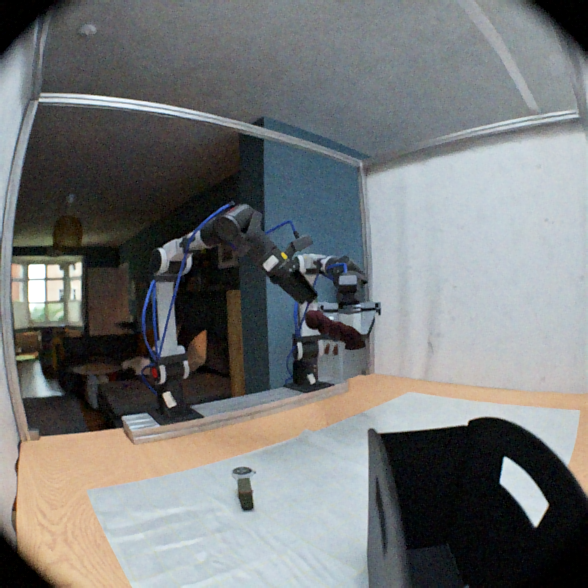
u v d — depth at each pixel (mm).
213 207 4154
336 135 2867
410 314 1358
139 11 1077
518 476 478
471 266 1145
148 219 5665
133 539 371
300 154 2708
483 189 1081
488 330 1095
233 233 679
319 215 2832
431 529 357
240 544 399
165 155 3048
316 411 1032
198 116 977
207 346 3872
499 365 1060
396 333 1421
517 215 991
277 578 323
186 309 4805
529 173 930
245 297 2667
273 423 938
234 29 1383
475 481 320
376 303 812
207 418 875
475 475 324
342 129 2740
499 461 272
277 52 1636
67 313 7631
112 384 2900
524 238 978
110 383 2926
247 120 2521
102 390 2708
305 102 2270
